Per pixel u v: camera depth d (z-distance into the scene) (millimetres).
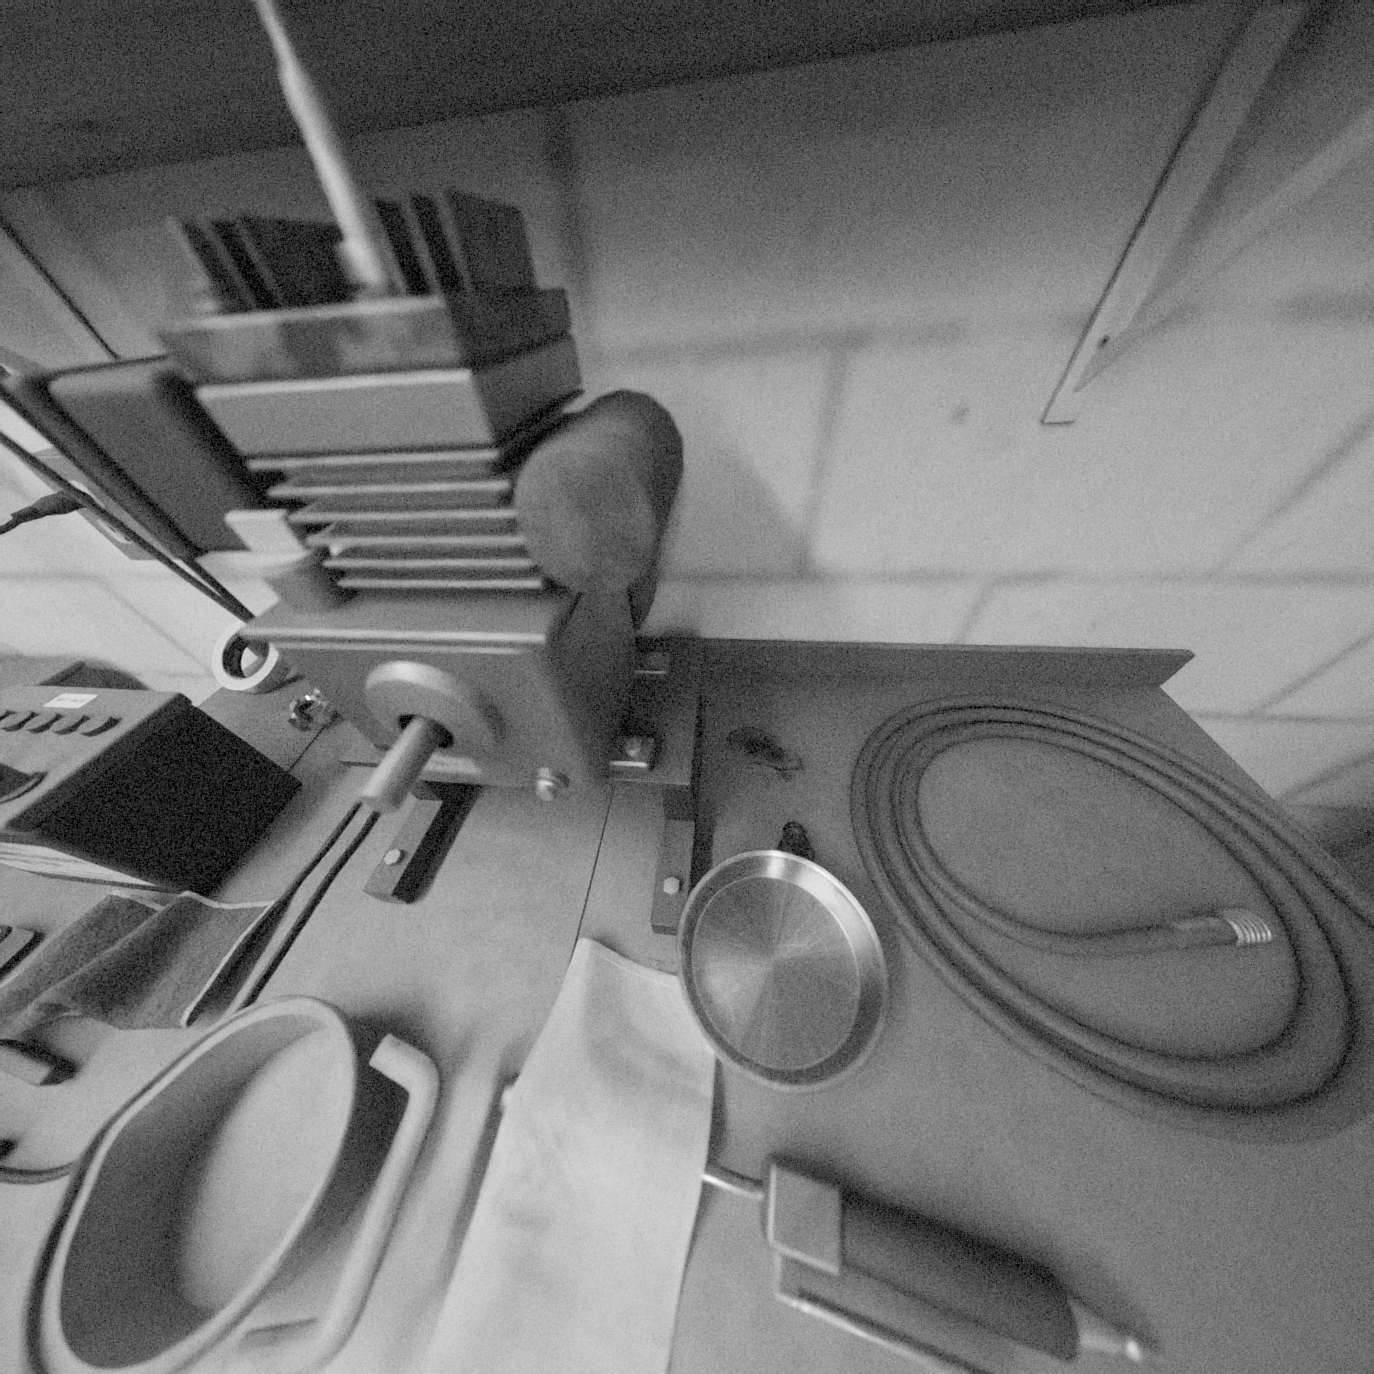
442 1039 301
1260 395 306
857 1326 196
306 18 155
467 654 196
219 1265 233
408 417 145
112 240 319
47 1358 186
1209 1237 220
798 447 367
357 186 144
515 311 159
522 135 259
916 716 469
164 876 356
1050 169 245
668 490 186
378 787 192
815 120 242
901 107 236
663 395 350
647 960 326
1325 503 351
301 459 163
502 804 436
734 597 489
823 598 476
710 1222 235
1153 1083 261
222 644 588
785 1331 209
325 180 141
